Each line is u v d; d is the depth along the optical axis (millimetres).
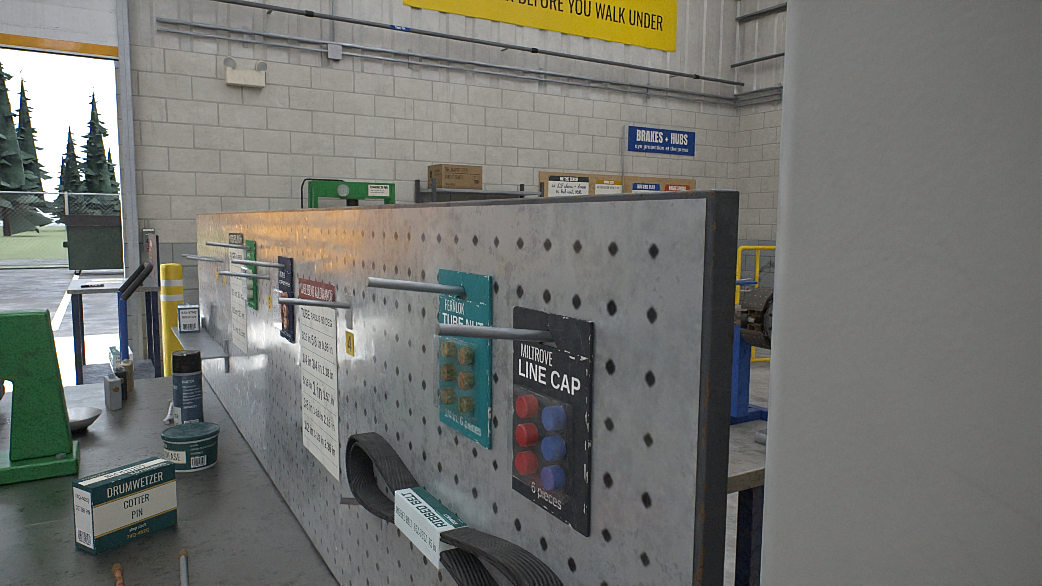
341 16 6613
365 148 6850
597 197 450
